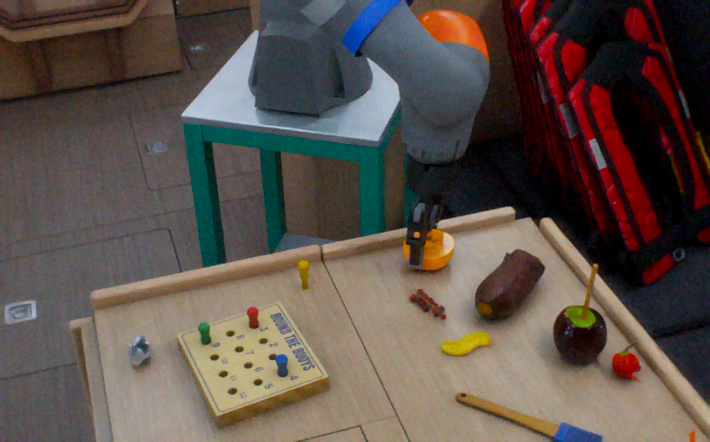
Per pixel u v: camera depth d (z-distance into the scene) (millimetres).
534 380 1330
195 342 1378
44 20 3401
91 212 2977
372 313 1452
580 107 1835
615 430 1254
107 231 2894
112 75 3629
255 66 1858
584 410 1283
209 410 1305
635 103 2024
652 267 1892
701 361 1719
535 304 1458
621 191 1866
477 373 1344
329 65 1804
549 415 1278
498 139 2379
